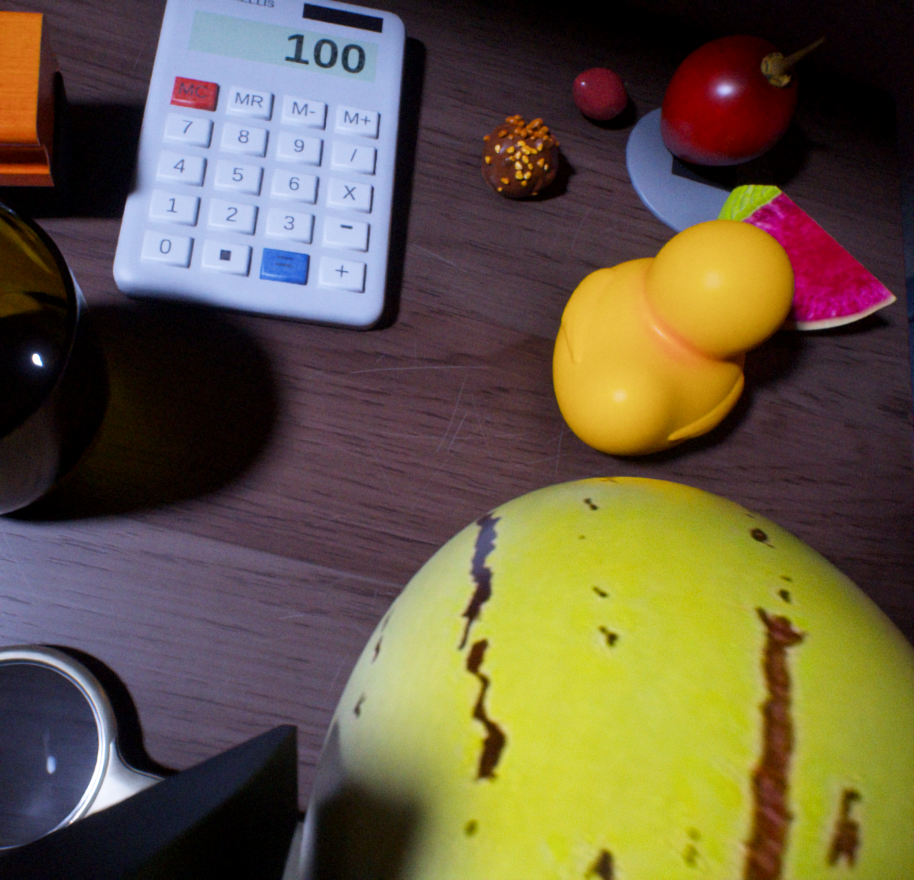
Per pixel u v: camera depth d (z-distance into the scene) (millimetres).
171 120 291
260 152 294
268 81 306
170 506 263
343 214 296
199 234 283
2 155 251
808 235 296
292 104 302
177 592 254
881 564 305
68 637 244
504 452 291
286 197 292
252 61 307
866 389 332
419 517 277
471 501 283
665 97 327
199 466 269
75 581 249
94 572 251
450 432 290
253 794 61
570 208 334
